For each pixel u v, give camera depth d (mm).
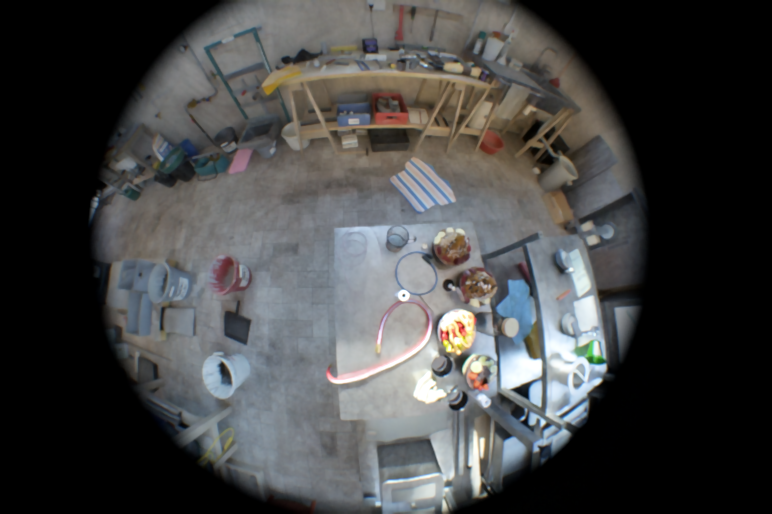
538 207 1445
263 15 696
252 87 1165
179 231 1346
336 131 1746
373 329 556
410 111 1449
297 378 974
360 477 702
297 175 1533
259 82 1232
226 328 1062
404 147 1582
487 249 1289
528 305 760
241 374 856
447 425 817
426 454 658
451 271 619
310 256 1271
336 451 785
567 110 940
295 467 712
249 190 1488
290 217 1382
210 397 856
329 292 1184
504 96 950
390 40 1025
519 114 1494
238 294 1160
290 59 957
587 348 413
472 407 854
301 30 881
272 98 1323
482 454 724
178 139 1510
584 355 405
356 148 1645
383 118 1303
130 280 911
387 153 1620
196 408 799
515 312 759
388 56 970
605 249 907
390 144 1530
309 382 968
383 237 666
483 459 705
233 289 1014
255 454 721
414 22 869
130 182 1369
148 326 853
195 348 985
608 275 867
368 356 525
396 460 643
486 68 893
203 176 1590
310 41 981
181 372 894
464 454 742
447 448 749
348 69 864
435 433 800
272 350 1034
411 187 1475
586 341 424
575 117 1181
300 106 1590
